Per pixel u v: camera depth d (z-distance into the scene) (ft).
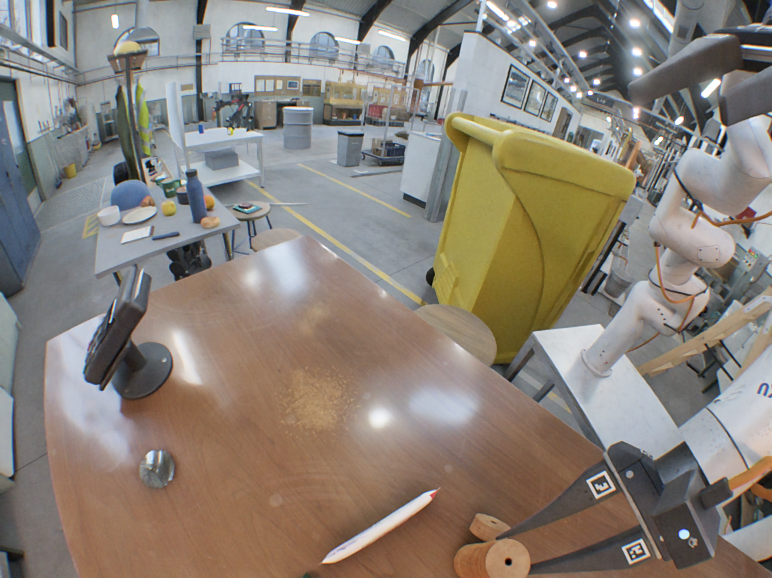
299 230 8.588
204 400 1.101
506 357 5.370
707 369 5.810
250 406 1.138
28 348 3.221
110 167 12.690
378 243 8.652
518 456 1.145
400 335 1.640
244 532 0.741
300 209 9.813
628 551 0.417
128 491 0.690
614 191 3.110
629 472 0.497
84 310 4.511
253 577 0.625
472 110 8.215
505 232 3.570
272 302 1.671
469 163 4.799
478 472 1.073
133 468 0.768
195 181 3.221
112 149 17.026
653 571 0.644
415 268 7.887
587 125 101.074
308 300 1.740
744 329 4.851
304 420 1.145
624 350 2.187
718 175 0.824
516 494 1.003
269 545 0.729
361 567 0.733
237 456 0.955
